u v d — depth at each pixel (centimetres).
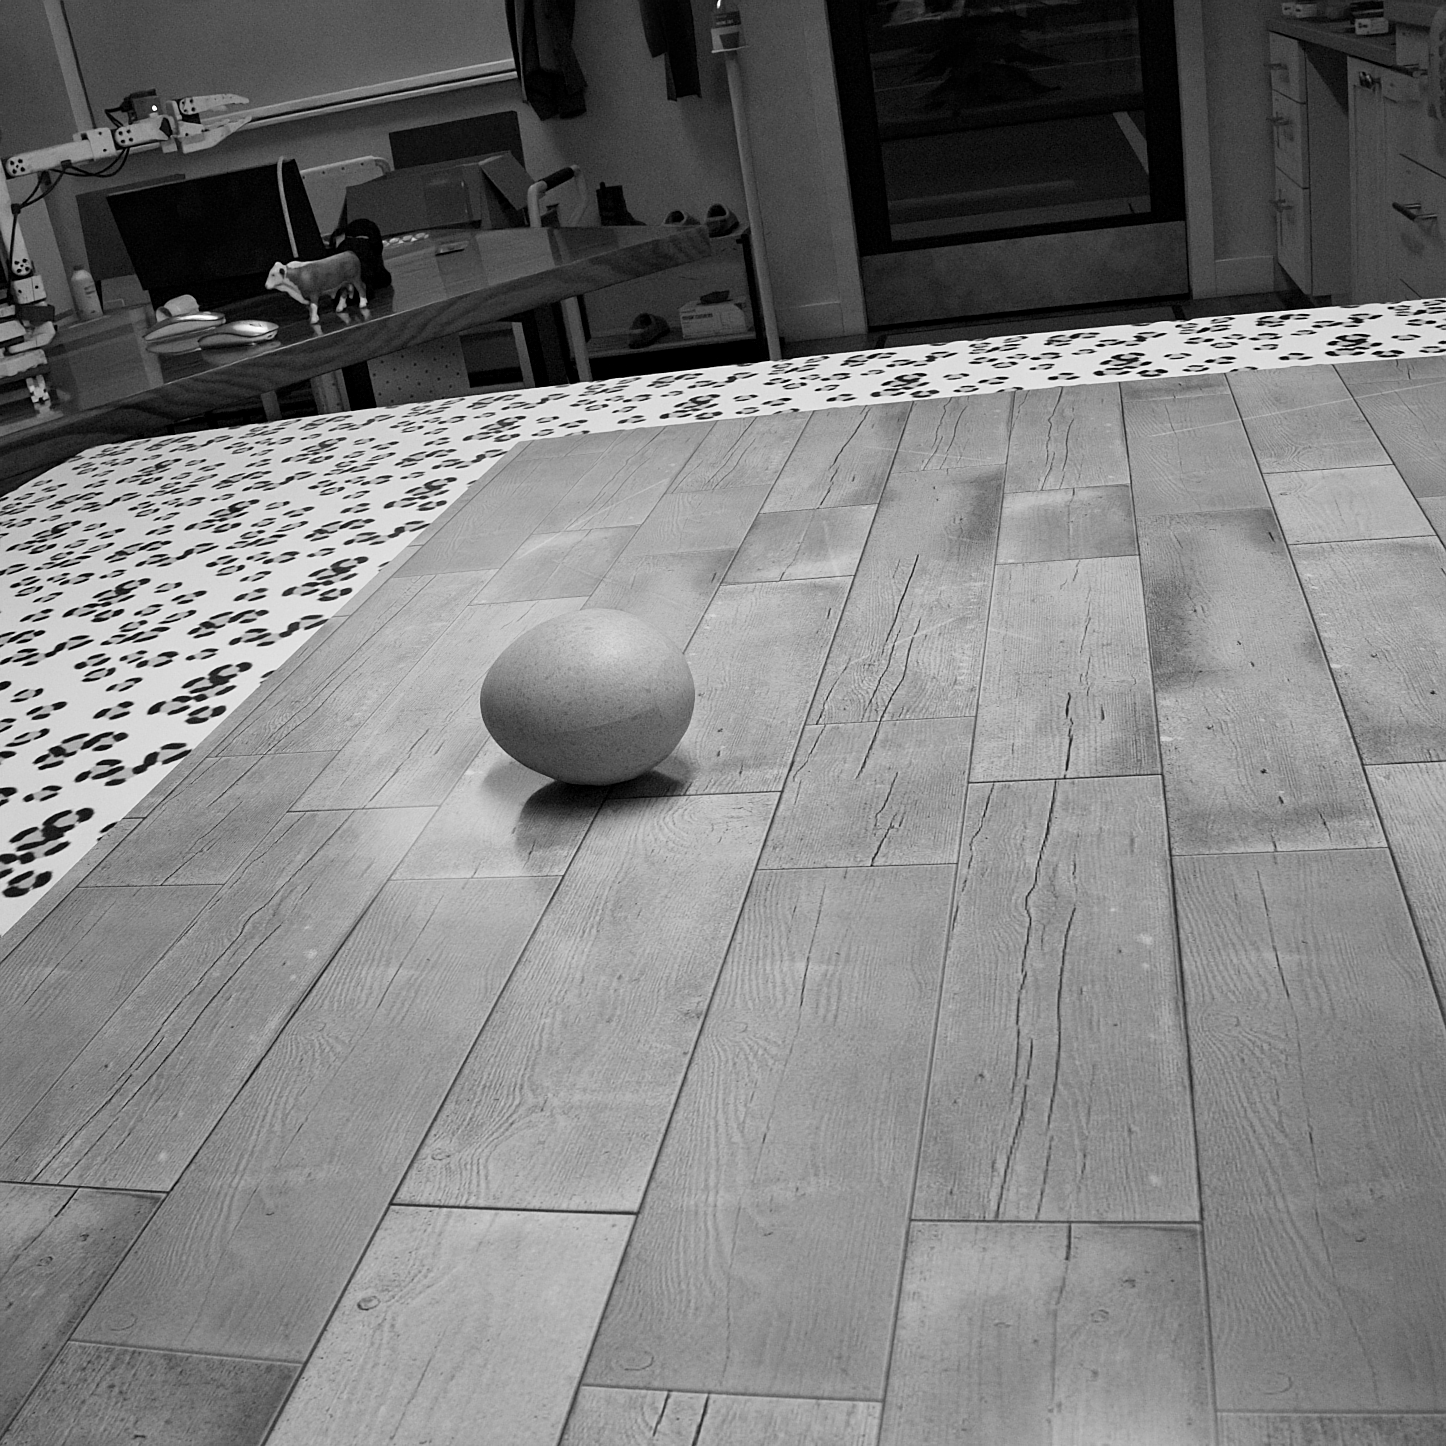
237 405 480.9
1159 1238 30.9
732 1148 35.6
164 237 223.0
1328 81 384.7
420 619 71.4
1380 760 46.4
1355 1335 27.9
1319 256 405.1
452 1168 36.5
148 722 65.7
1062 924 41.5
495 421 105.3
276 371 177.4
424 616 71.7
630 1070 38.8
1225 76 436.5
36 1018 45.3
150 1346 32.5
